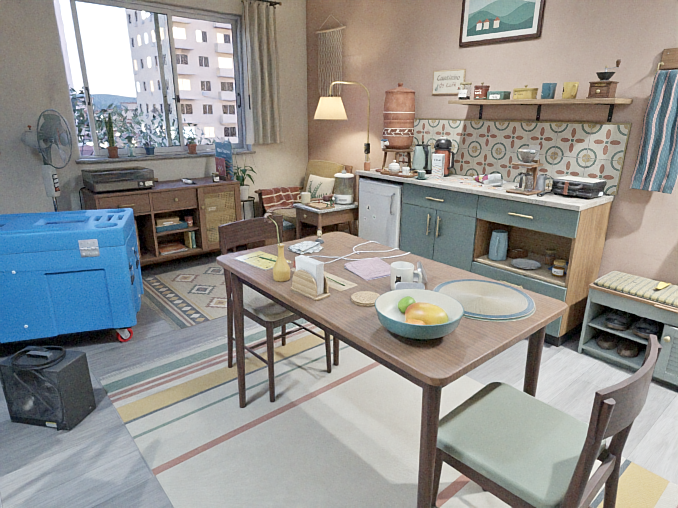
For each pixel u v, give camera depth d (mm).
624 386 955
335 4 4140
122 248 2470
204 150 4225
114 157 3642
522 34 2900
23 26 3107
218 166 4046
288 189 4572
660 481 1739
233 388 2273
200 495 1648
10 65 3111
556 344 2717
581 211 2420
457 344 1219
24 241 2308
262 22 4059
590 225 2550
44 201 3423
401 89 3460
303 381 2337
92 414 2081
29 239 2313
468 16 3157
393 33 3698
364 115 4130
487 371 2454
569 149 2818
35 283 2383
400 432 1977
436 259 3212
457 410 1398
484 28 3085
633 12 2448
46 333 2473
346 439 1931
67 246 2378
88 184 3349
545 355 2622
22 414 2002
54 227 2424
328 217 3665
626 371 2474
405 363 1129
